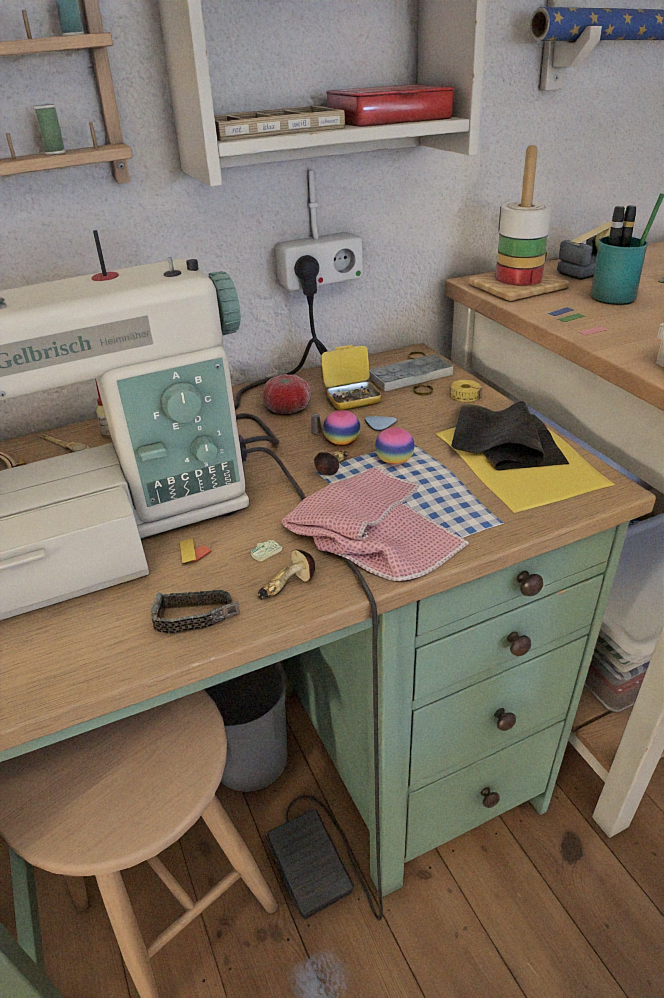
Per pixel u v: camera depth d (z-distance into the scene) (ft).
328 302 3.686
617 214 3.263
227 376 2.329
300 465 2.946
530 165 3.311
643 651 3.654
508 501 2.658
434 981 3.373
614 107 3.788
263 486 2.824
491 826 4.058
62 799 2.665
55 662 2.068
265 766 4.200
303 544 2.497
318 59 3.009
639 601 3.956
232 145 2.610
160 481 2.417
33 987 2.755
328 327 3.767
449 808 3.493
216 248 3.275
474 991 3.323
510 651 2.918
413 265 3.787
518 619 2.810
